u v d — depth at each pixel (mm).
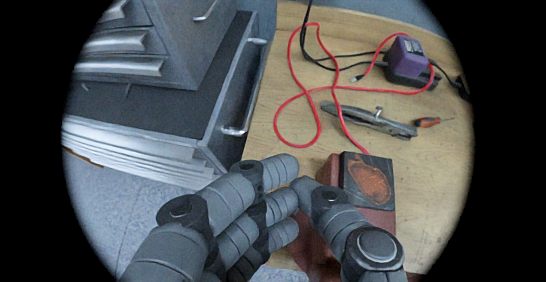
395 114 434
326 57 519
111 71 323
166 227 81
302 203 161
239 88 495
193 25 322
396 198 348
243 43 467
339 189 156
